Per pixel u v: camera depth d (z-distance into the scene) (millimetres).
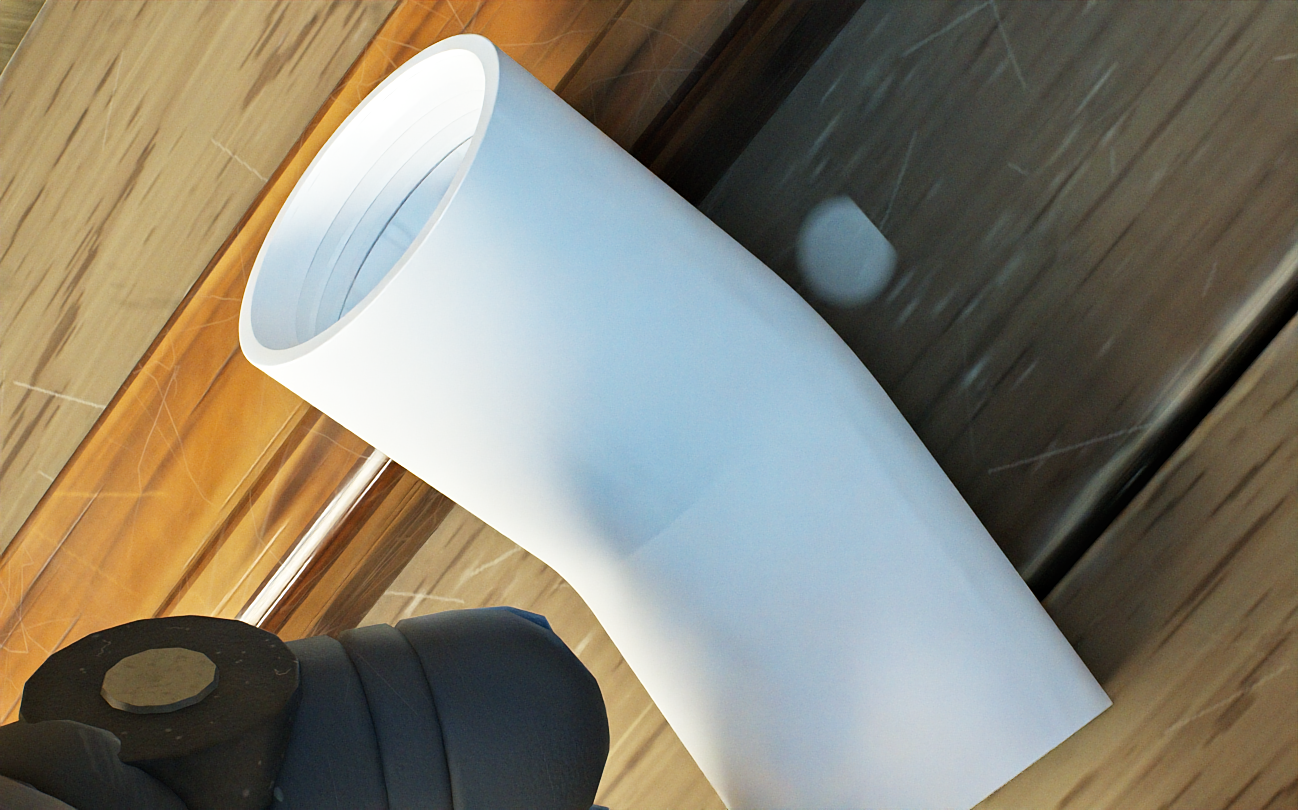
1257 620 232
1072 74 240
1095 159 240
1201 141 234
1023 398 244
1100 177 239
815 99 255
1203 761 235
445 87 224
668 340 211
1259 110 231
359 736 160
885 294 251
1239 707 233
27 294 312
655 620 221
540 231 204
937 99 248
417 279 199
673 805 266
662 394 212
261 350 213
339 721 160
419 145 229
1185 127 235
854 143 253
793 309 226
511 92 206
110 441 292
